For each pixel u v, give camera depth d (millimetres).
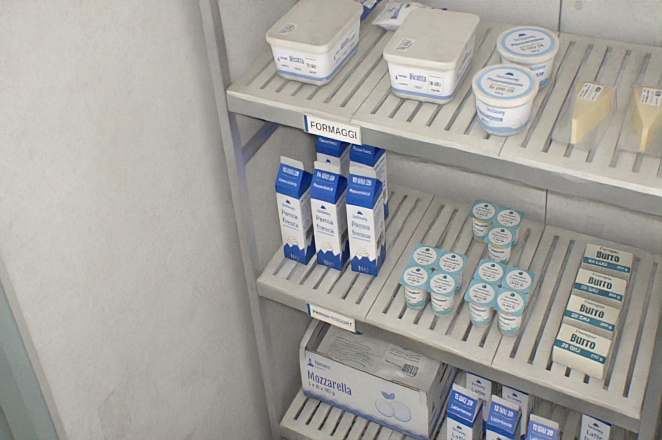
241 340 1995
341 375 2080
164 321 1679
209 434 1931
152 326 1644
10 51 1197
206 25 1569
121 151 1463
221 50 1598
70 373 1442
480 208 1895
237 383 2014
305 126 1562
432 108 1500
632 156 1325
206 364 1863
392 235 1960
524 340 1661
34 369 1354
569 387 1558
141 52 1466
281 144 2007
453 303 1763
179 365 1760
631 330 1654
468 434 1872
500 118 1382
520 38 1523
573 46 1651
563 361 1594
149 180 1552
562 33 1675
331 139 1922
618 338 2039
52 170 1316
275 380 2080
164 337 1689
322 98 1567
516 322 1650
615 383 1555
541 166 1340
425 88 1498
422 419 2006
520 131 1405
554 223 1968
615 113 1427
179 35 1559
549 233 1909
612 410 1523
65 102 1316
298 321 2278
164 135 1570
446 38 1519
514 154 1361
